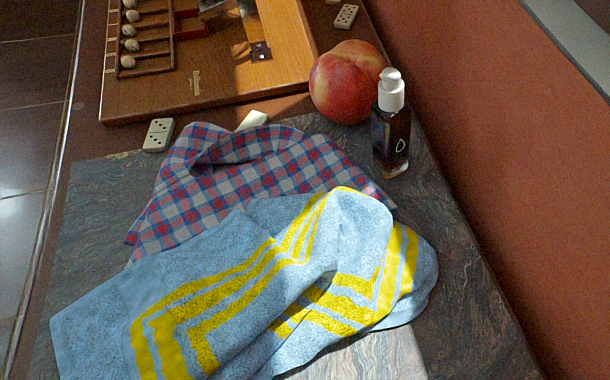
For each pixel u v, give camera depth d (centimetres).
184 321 35.5
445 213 43.9
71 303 40.2
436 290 39.1
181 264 39.3
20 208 146.1
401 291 37.0
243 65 56.9
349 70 45.6
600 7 27.9
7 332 122.8
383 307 36.6
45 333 38.8
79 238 44.1
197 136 47.5
